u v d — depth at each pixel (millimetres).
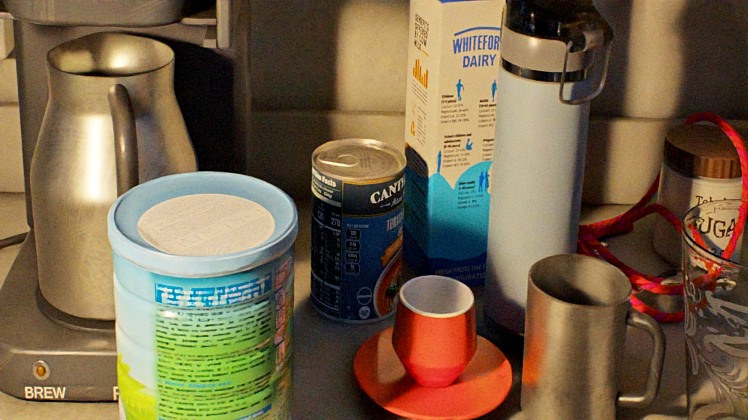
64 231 859
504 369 911
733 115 1251
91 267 863
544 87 888
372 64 1211
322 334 983
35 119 988
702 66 1231
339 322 1002
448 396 881
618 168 1238
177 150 881
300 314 1012
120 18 803
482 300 1049
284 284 743
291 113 1201
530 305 854
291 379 777
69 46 908
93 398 868
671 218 1105
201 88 987
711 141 1116
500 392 881
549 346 841
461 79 998
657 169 1241
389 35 1202
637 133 1227
